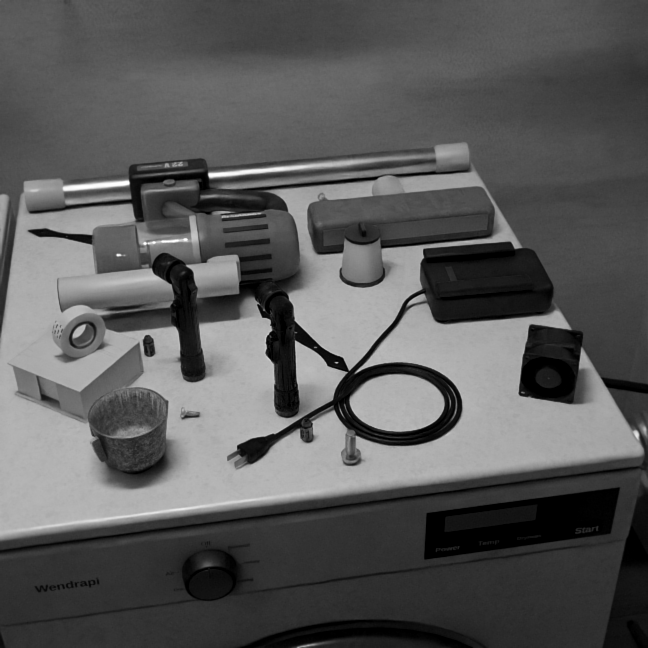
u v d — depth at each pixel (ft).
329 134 6.020
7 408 3.869
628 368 7.440
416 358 4.064
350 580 3.778
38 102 5.637
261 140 5.973
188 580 3.507
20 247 4.773
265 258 4.288
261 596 3.751
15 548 3.434
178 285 3.720
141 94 5.703
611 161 6.428
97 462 3.629
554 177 6.428
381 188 4.885
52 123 5.717
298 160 5.135
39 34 5.429
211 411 3.834
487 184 6.381
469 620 4.021
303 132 5.987
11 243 5.075
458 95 6.009
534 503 3.667
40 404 3.877
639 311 7.153
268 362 4.060
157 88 5.698
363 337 4.178
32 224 4.936
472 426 3.743
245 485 3.526
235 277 4.153
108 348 3.904
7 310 4.377
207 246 4.240
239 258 4.272
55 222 4.947
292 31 5.636
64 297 4.076
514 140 6.236
